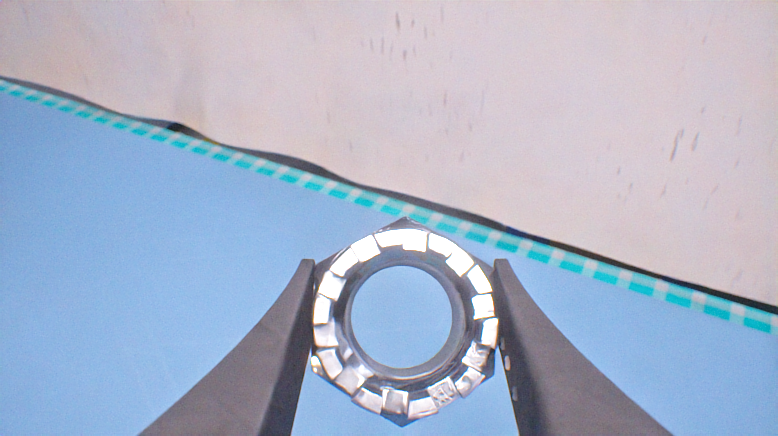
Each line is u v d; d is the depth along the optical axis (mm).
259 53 582
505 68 477
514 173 523
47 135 675
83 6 642
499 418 407
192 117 674
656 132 447
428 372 163
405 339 457
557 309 479
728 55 398
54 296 493
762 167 427
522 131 498
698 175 449
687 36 404
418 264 166
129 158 640
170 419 110
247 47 582
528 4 441
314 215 567
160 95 680
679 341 454
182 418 110
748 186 438
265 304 485
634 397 418
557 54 450
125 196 591
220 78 612
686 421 404
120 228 555
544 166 505
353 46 522
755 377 430
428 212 571
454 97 510
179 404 114
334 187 601
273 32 564
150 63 659
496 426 402
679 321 469
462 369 156
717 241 472
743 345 451
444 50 490
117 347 454
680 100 427
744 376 431
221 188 600
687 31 402
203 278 507
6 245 539
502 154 520
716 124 424
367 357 176
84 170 624
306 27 545
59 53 714
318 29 537
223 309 481
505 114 498
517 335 137
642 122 449
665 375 432
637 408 112
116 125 691
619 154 471
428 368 168
